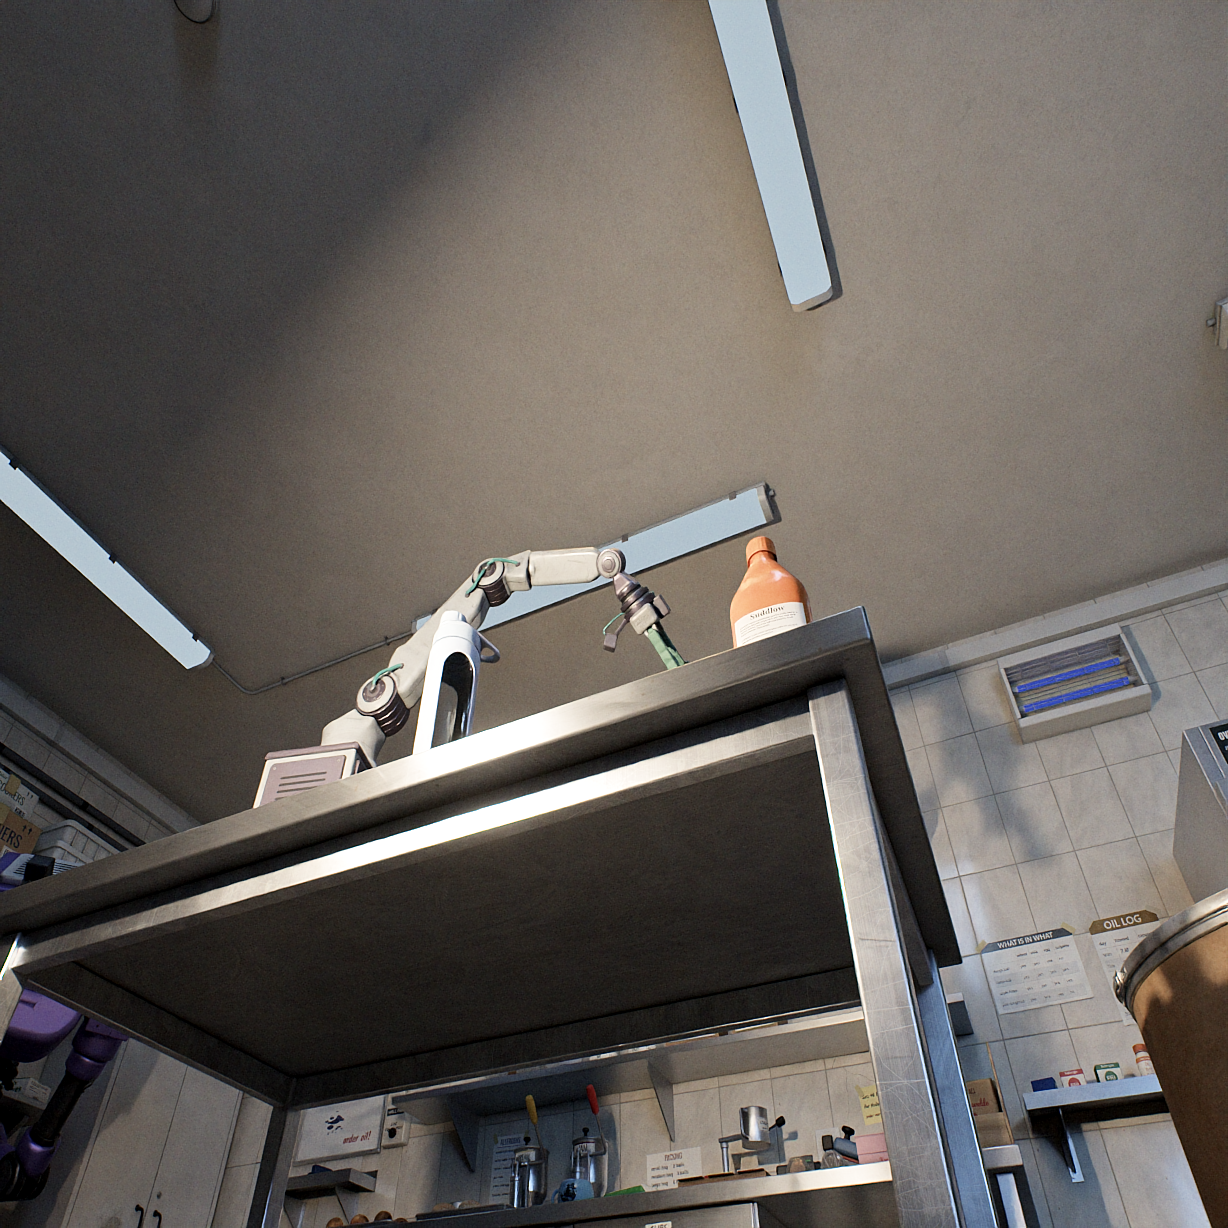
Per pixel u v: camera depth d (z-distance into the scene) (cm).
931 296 261.0
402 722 150.9
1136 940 273.4
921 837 101.8
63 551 318.8
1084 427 292.4
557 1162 314.7
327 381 280.8
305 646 366.6
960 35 215.0
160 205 243.1
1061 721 316.1
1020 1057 269.6
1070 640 329.2
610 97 224.5
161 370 278.2
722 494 311.8
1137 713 313.0
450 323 267.1
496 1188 319.0
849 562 334.0
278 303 262.7
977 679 349.7
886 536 325.1
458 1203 287.9
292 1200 345.6
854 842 72.1
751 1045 286.0
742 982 129.6
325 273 256.4
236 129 229.7
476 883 109.3
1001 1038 274.8
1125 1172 243.0
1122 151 233.2
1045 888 294.1
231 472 305.4
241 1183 368.9
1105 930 278.8
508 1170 320.8
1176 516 318.4
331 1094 152.7
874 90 223.3
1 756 369.2
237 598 347.4
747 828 100.5
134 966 126.0
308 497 312.9
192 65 219.6
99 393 283.9
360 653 366.6
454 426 292.4
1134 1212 237.4
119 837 412.8
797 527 322.2
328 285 258.9
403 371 278.3
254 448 298.5
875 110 226.5
